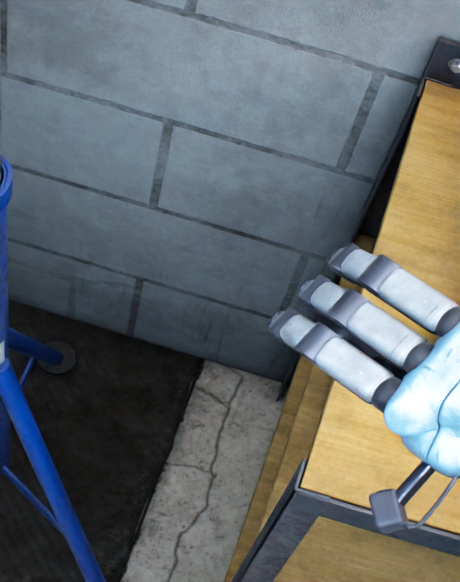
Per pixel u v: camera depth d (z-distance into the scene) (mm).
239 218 1862
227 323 2147
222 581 2090
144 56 1598
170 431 2216
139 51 1592
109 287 2150
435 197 1397
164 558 2097
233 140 1702
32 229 2052
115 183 1870
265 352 2201
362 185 1711
